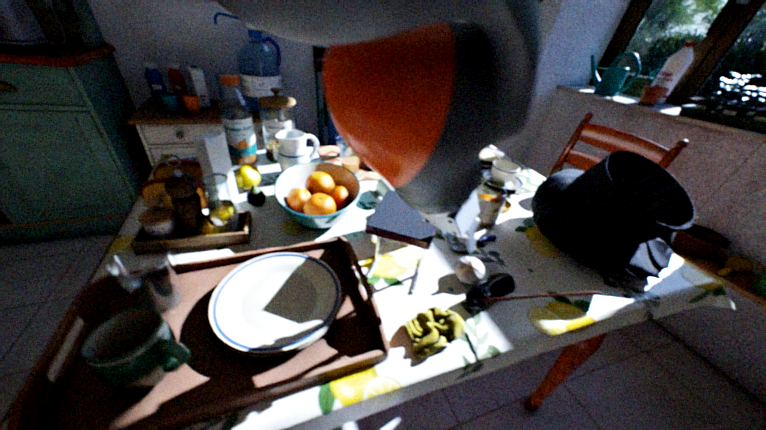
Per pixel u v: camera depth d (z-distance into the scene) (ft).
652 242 2.163
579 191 2.144
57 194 5.014
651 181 2.224
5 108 4.251
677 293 2.062
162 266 1.732
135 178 5.484
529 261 2.188
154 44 5.523
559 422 3.629
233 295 1.589
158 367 1.211
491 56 0.680
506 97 0.701
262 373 1.344
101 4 5.060
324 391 1.327
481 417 3.579
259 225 2.247
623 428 3.666
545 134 6.537
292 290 1.680
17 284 4.571
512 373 4.058
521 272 2.082
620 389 4.045
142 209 2.281
